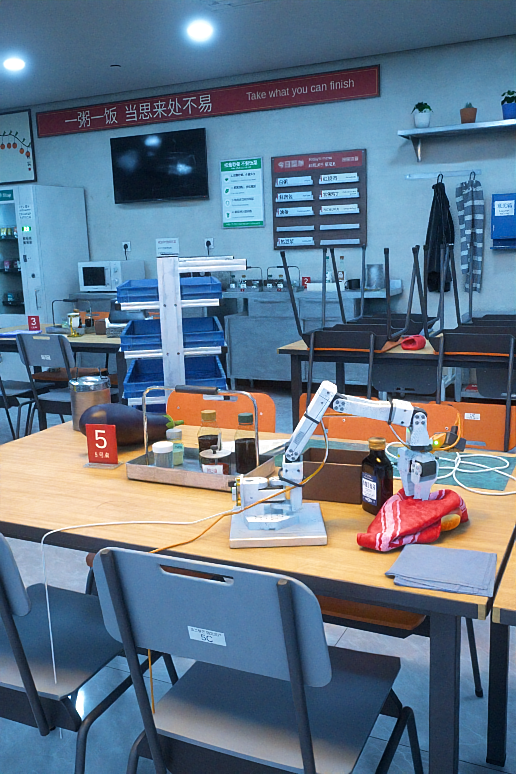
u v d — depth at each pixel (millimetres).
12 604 1260
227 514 1295
